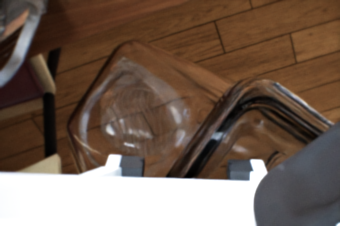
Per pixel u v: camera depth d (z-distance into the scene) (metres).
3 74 0.489
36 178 0.189
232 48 1.549
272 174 0.088
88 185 0.186
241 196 0.091
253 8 1.463
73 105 1.602
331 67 1.659
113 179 0.192
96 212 0.168
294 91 1.708
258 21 1.494
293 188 0.082
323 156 0.085
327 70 1.666
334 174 0.079
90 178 0.192
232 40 1.528
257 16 1.482
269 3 1.457
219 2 1.430
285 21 1.508
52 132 0.920
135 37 1.467
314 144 0.088
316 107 1.776
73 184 0.186
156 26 1.453
